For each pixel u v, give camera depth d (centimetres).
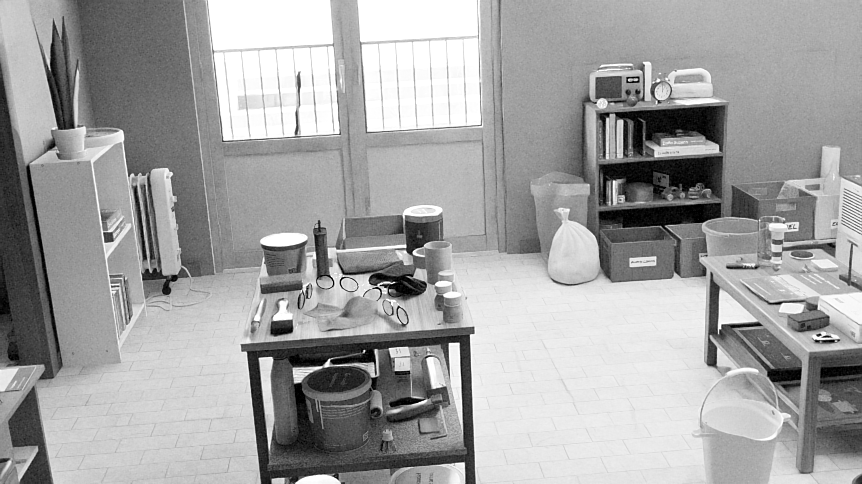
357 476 313.1
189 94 491.0
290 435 244.5
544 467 312.9
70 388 388.5
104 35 479.8
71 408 371.0
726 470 283.1
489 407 355.2
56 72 380.2
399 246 291.2
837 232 470.8
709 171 511.8
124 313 430.3
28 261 384.2
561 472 309.5
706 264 368.3
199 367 402.3
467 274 499.3
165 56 484.9
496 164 517.4
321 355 291.2
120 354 410.3
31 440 283.2
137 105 490.4
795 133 522.4
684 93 495.4
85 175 387.4
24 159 384.7
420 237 280.3
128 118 491.8
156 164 499.4
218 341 428.5
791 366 338.7
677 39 503.2
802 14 504.8
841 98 519.0
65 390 386.9
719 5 500.1
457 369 388.3
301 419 258.2
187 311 466.7
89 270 398.2
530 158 514.4
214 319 454.7
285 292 258.1
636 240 495.8
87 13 476.3
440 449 239.3
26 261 384.1
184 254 513.7
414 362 290.1
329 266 276.6
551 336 416.0
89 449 339.0
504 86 502.7
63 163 385.4
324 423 237.0
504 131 509.3
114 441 343.8
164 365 406.0
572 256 471.1
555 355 396.8
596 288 470.2
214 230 515.0
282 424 243.3
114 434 348.9
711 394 356.7
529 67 501.0
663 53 504.6
